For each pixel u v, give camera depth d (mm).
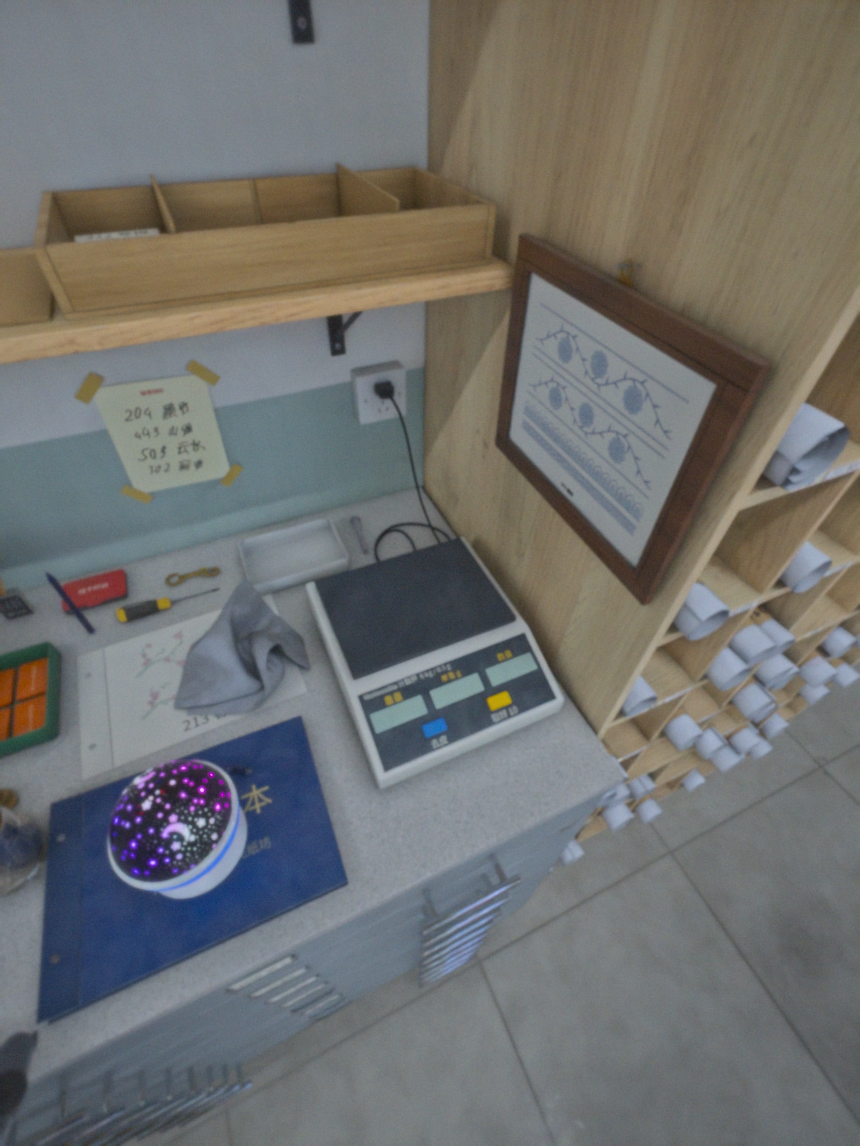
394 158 675
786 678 974
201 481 868
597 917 1332
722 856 1434
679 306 407
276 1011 813
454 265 556
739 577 629
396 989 1228
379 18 581
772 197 325
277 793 632
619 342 453
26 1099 535
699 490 413
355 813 636
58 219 518
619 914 1337
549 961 1268
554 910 1340
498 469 758
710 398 379
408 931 818
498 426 685
